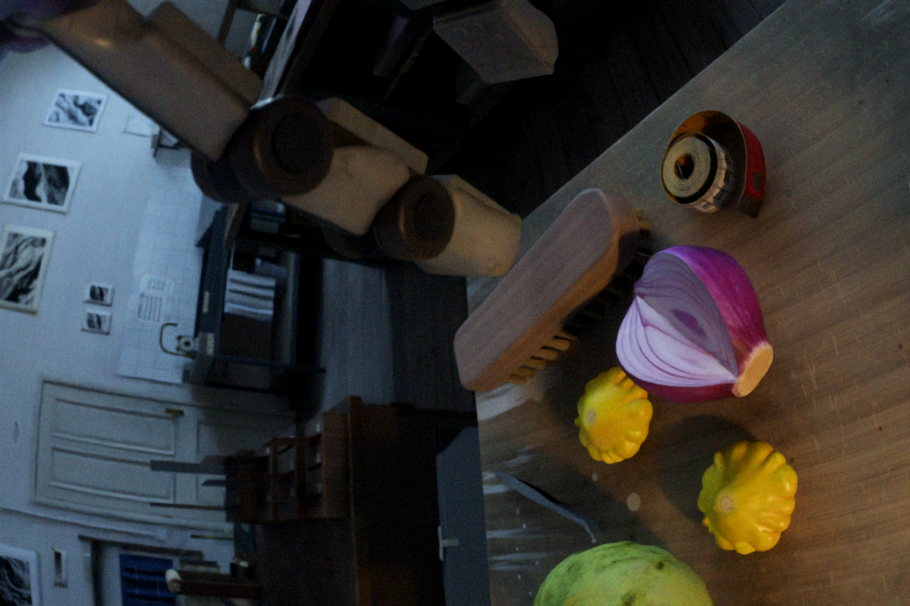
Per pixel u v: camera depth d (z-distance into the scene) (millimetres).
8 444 3084
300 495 1148
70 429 3433
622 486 300
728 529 205
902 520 149
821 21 210
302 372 4422
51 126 4161
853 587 159
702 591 200
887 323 177
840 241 203
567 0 1536
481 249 97
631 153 336
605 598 199
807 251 219
